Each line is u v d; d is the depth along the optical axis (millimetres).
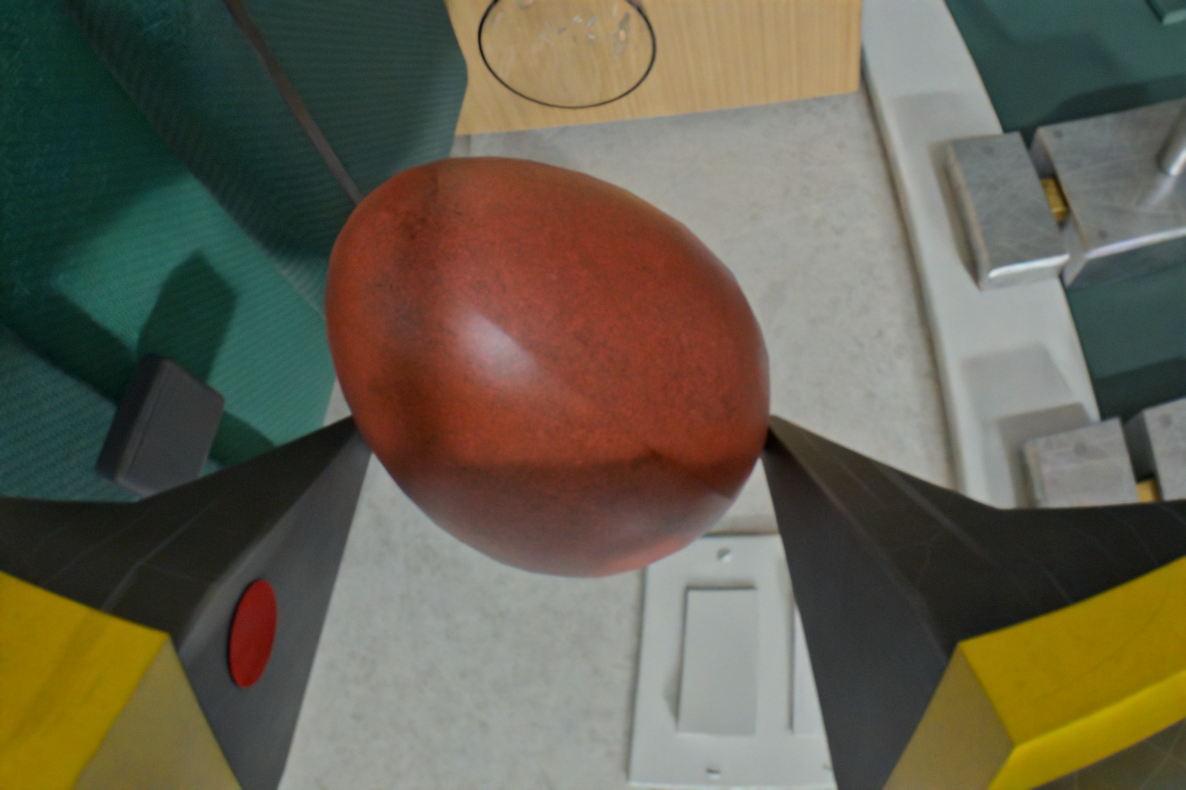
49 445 112
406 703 214
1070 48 381
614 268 76
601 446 66
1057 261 254
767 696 182
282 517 60
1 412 103
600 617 232
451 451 67
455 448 67
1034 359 242
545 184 84
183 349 173
